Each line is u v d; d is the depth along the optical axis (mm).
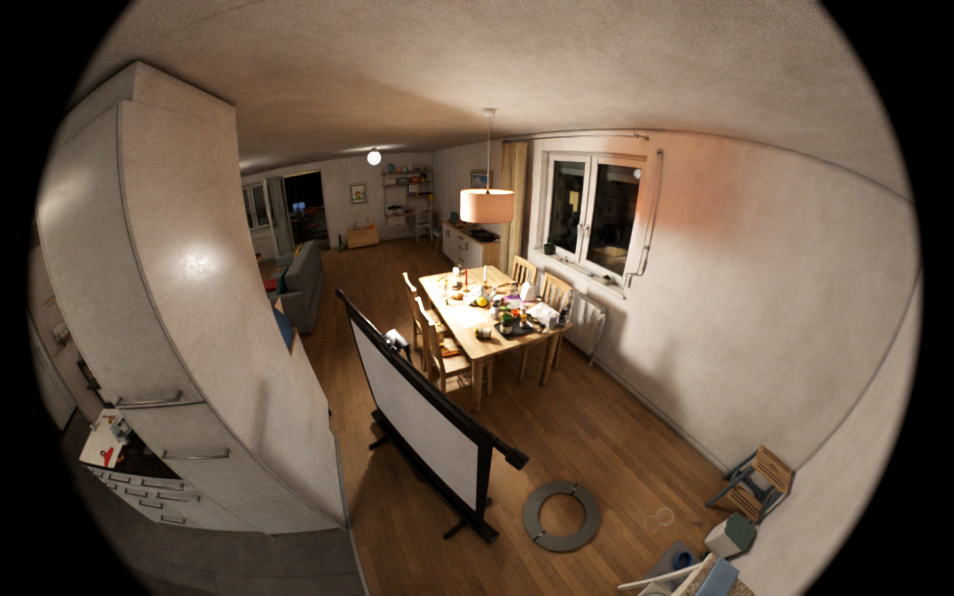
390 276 4647
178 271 433
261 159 2666
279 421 914
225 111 618
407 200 6670
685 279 1566
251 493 657
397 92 1162
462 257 4473
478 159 4195
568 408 2084
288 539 888
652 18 316
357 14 388
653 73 624
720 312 1319
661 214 1656
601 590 711
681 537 854
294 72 625
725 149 1037
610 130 1858
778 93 300
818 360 603
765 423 917
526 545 1071
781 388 844
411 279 4531
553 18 443
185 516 510
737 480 857
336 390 2197
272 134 1501
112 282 224
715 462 1249
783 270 848
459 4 406
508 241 3431
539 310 2190
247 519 702
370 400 2137
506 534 1149
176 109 313
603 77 803
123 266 241
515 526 1197
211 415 486
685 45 368
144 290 296
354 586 740
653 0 249
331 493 1153
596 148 2062
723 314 1297
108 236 191
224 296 701
